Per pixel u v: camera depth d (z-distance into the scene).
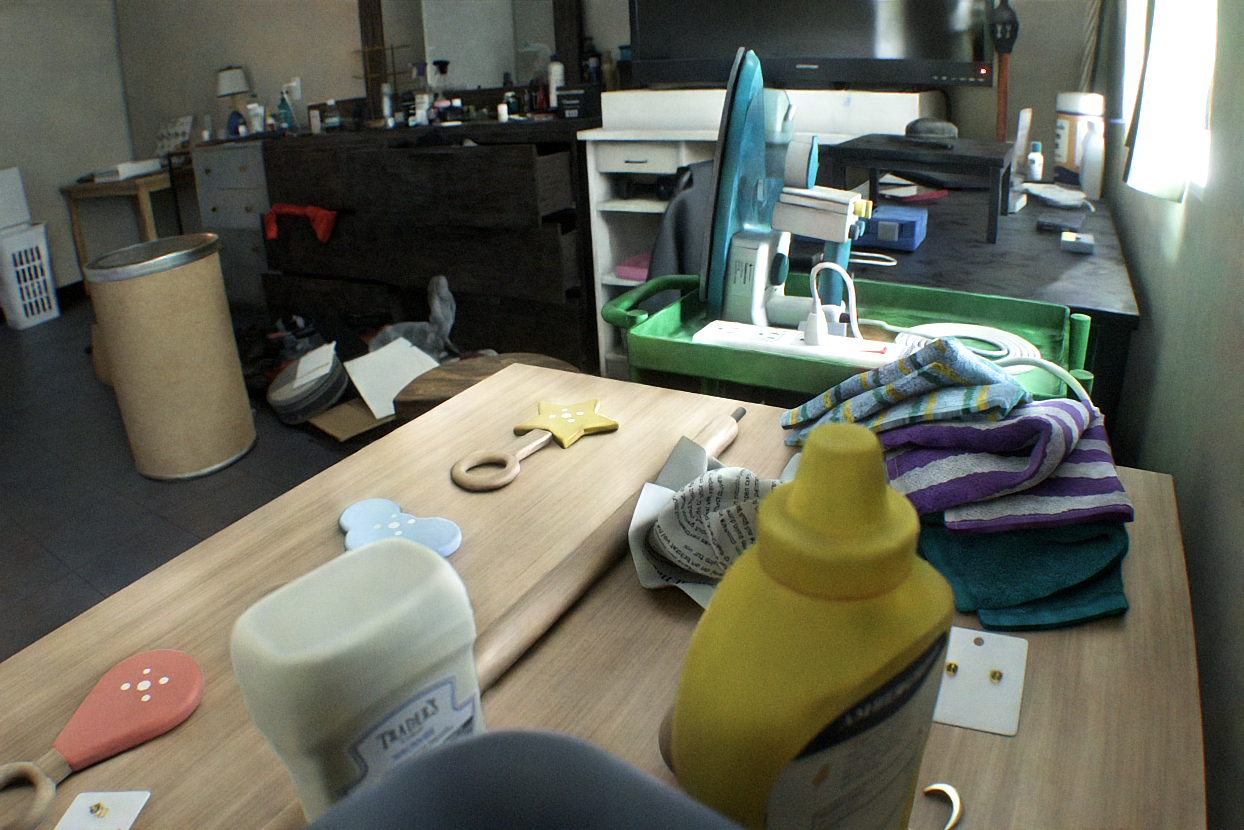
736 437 0.621
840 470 0.180
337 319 2.798
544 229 2.535
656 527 0.438
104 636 0.405
